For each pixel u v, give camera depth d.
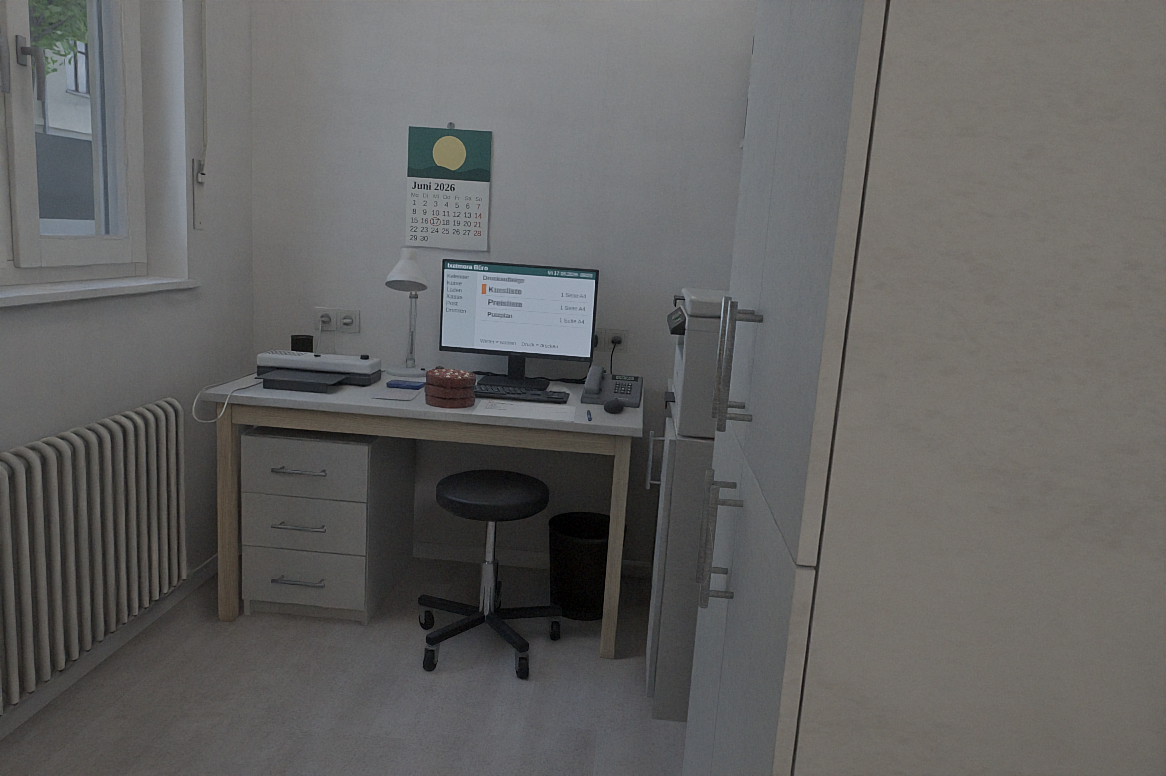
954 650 0.743
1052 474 0.710
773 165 1.070
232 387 2.583
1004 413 0.704
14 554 1.887
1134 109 0.656
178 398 2.689
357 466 2.573
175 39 2.560
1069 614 0.730
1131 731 0.744
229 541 2.602
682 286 3.027
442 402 2.493
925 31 0.657
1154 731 0.743
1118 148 0.662
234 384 2.630
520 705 2.298
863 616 0.743
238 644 2.520
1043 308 0.687
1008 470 0.712
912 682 0.751
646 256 3.018
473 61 2.943
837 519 0.730
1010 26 0.652
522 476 2.625
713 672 1.277
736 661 1.049
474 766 2.025
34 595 1.958
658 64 2.901
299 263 3.111
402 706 2.255
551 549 2.849
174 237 2.668
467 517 2.402
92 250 2.385
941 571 0.731
